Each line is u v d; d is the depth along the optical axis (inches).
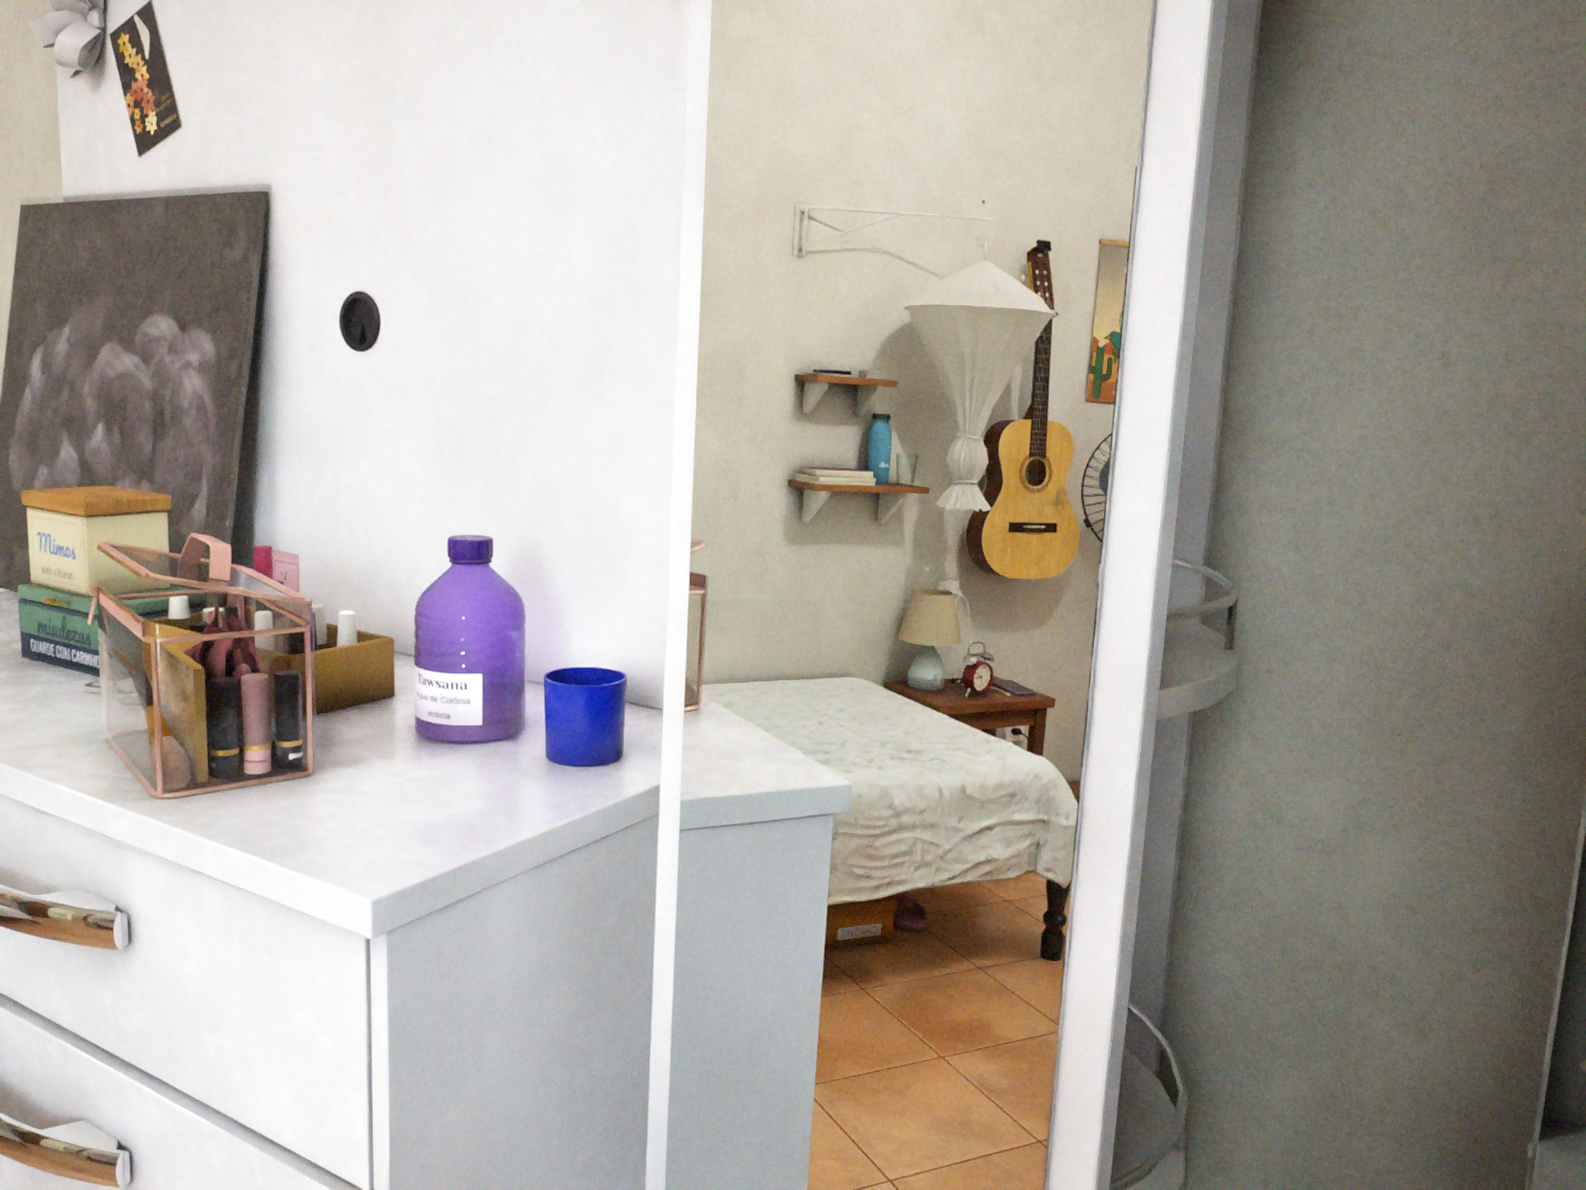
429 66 48.70
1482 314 33.07
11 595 62.31
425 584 52.28
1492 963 34.81
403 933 30.49
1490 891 34.62
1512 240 32.52
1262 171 35.45
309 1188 32.28
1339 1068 37.30
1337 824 36.50
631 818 37.39
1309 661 36.37
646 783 38.31
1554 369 32.38
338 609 55.36
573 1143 37.15
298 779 37.37
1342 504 35.40
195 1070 34.90
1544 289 32.29
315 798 35.85
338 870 30.94
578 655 48.31
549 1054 35.71
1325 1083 37.57
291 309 54.61
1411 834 35.50
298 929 31.67
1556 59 31.57
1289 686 36.74
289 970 32.07
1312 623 36.20
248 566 58.33
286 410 55.59
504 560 49.75
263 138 54.23
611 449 46.26
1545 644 33.22
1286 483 36.12
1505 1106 35.07
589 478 46.97
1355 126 34.10
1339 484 35.38
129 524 48.94
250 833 33.07
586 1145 37.70
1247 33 33.32
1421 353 33.92
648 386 45.03
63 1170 36.63
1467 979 35.19
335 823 34.01
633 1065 39.23
